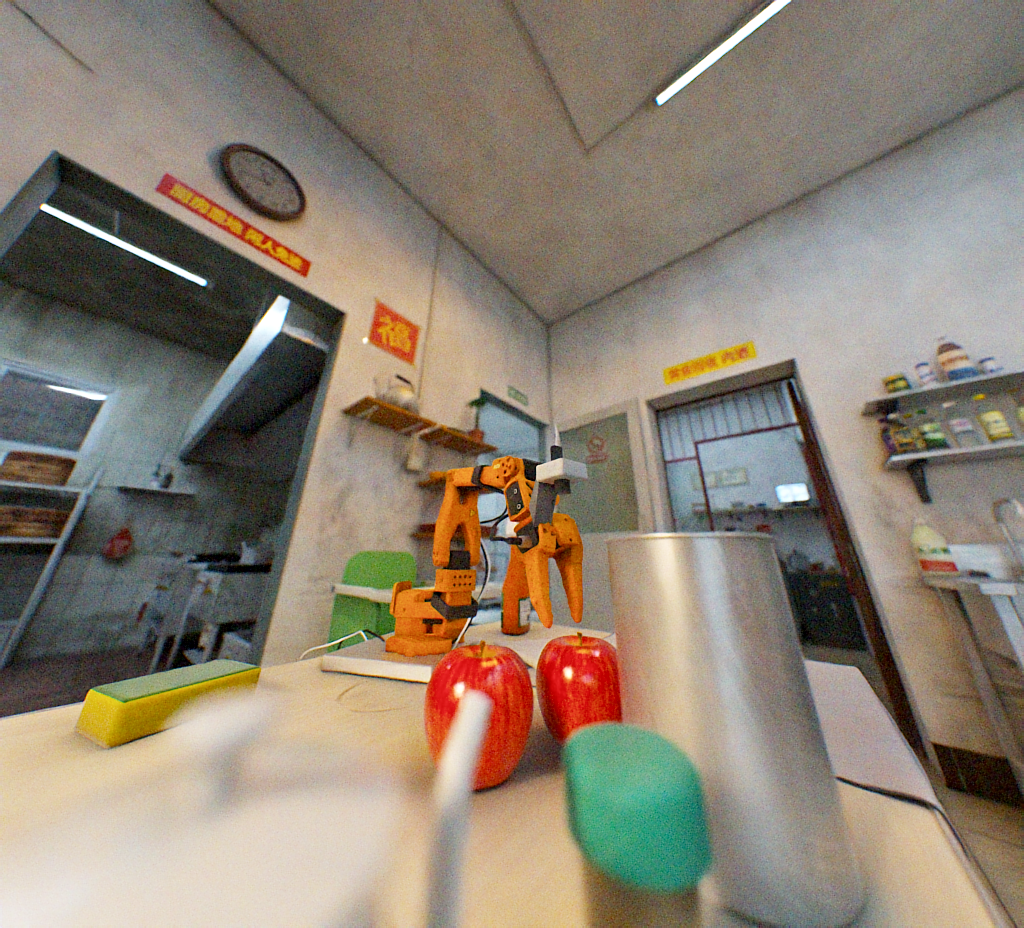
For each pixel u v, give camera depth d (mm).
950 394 1546
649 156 2069
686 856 81
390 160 2104
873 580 1589
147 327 3669
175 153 1284
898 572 1542
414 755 234
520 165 2124
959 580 1173
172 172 1263
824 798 141
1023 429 1345
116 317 3520
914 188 1908
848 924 128
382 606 1277
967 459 1490
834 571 3677
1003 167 1701
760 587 169
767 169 2131
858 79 1730
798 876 129
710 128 1932
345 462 1537
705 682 156
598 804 87
